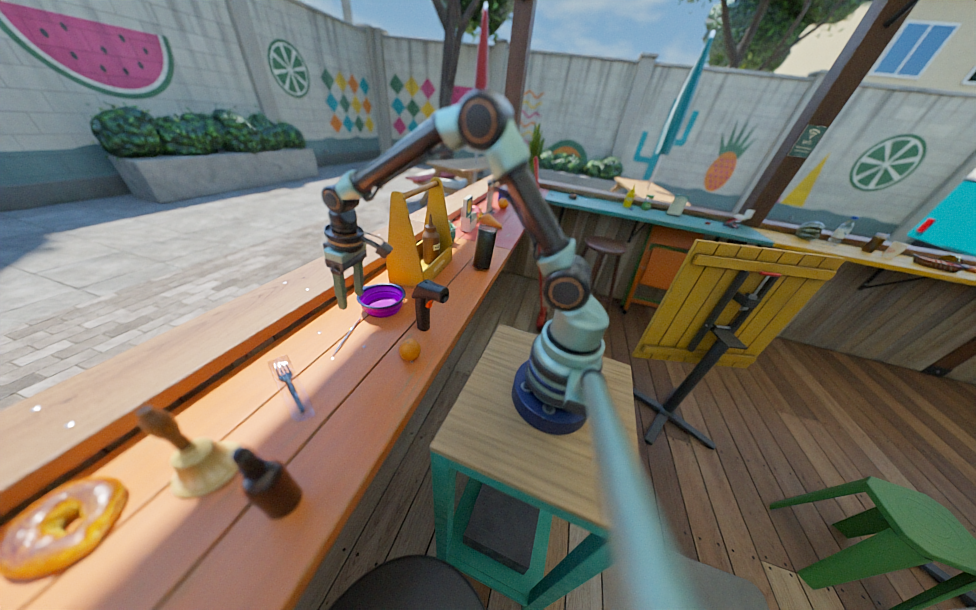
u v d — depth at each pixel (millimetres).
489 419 547
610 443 188
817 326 2475
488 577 930
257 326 597
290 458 438
